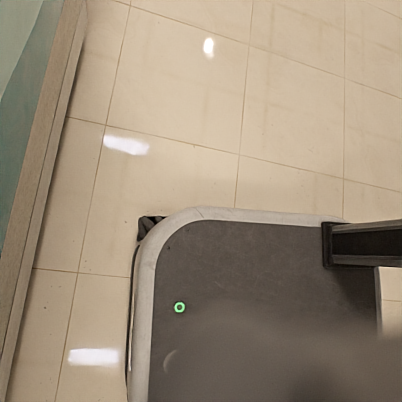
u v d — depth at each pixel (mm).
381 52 1146
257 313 548
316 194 947
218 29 933
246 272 554
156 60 852
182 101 856
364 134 1050
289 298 572
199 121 862
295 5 1048
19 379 637
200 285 524
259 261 565
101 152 766
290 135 952
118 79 809
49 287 682
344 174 994
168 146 822
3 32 327
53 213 709
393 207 1038
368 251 509
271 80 963
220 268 540
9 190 425
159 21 874
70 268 702
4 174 398
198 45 902
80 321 691
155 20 871
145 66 839
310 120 986
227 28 944
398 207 1046
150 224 663
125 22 841
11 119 390
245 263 556
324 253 604
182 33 891
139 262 515
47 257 691
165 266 511
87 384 675
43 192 604
